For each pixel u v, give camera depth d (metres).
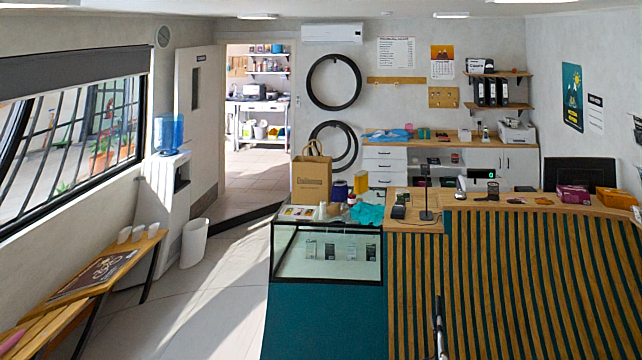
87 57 2.939
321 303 2.417
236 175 5.445
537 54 4.200
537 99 4.207
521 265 2.332
